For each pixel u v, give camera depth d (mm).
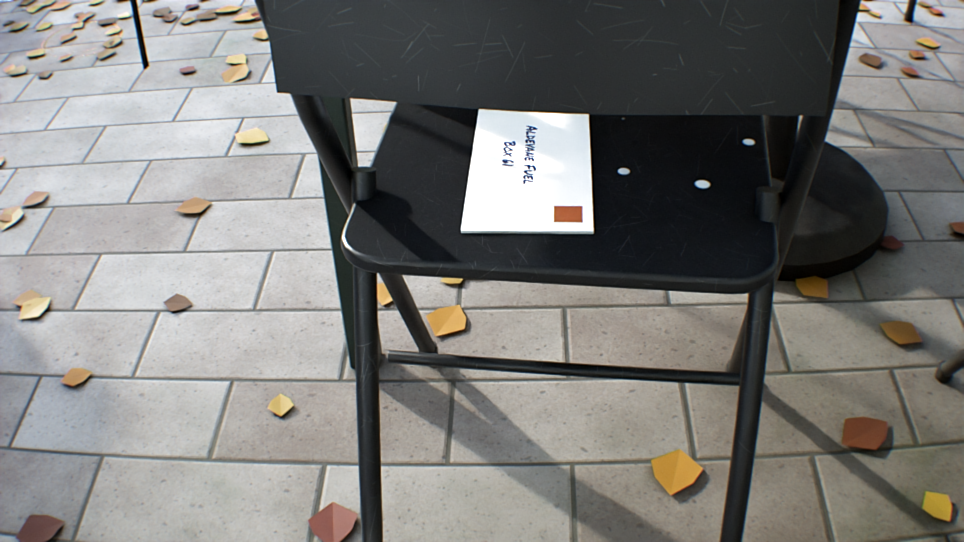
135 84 2152
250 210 1712
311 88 671
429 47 629
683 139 932
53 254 1639
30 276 1591
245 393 1351
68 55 2316
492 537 1140
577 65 615
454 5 607
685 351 1376
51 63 2299
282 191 1755
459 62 629
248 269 1577
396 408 1318
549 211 840
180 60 2235
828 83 610
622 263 784
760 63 605
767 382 1317
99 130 1989
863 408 1262
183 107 2041
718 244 798
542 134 943
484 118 972
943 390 1274
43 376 1389
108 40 2363
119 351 1430
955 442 1195
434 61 634
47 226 1711
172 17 2445
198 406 1333
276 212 1703
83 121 2029
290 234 1648
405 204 865
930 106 1920
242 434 1289
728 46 600
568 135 939
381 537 986
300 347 1423
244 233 1657
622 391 1321
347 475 1227
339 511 1175
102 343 1446
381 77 651
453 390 1340
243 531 1158
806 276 1481
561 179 879
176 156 1878
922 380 1294
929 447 1194
